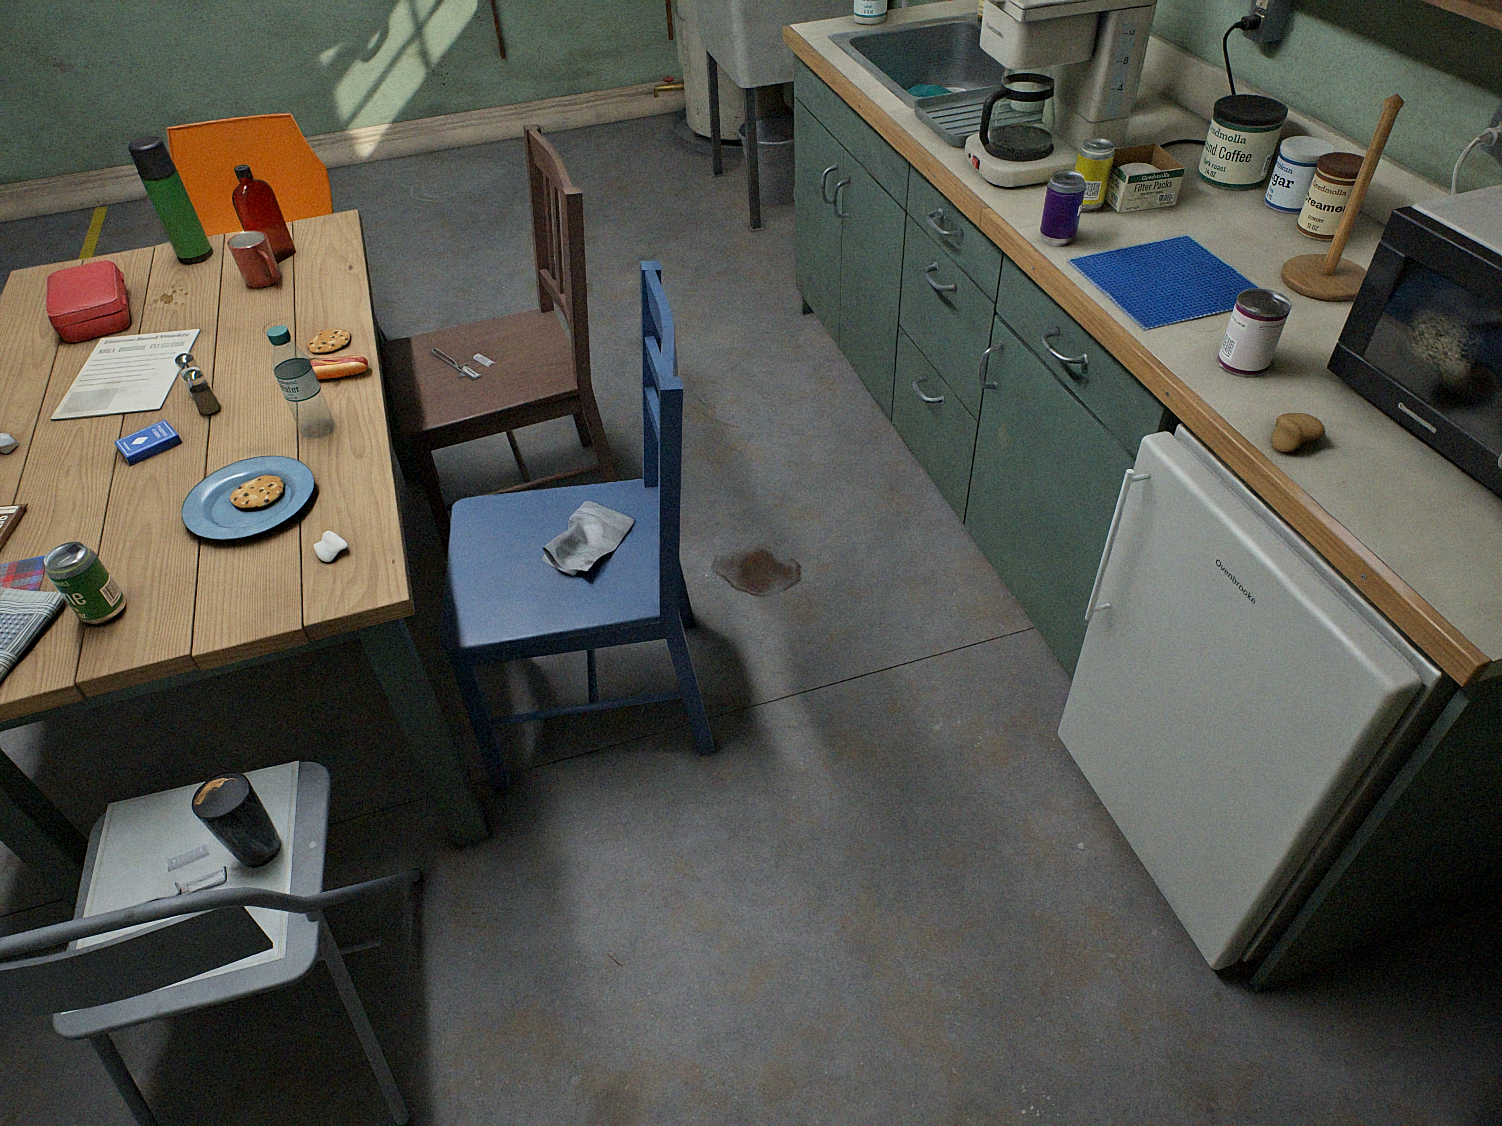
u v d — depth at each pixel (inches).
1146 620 67.24
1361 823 58.94
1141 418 67.11
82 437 73.23
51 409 75.94
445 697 92.17
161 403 75.46
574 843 81.04
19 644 57.83
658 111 187.45
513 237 155.46
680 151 175.53
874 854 79.22
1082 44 74.38
